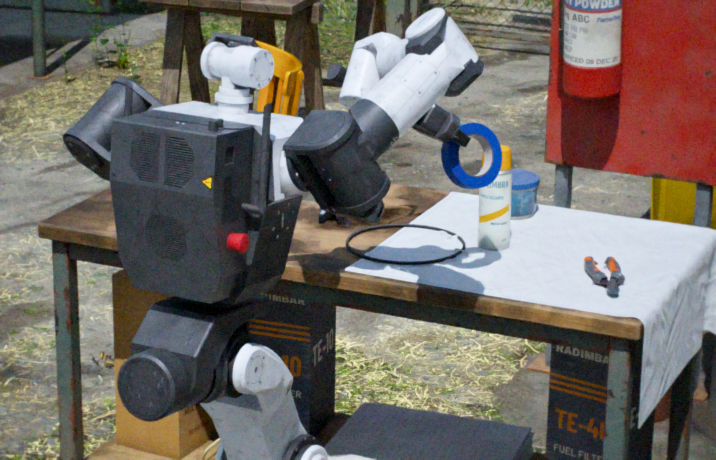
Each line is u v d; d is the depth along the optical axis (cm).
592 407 379.8
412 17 933.3
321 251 368.1
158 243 294.8
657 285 351.3
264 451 326.4
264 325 409.7
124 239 298.0
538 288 349.2
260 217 295.4
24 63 878.8
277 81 732.3
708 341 551.4
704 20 479.9
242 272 297.9
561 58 499.4
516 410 501.2
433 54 298.1
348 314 569.8
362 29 707.3
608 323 335.0
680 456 396.4
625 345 337.1
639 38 488.6
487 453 399.2
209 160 284.6
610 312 337.7
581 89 482.9
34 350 538.3
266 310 313.9
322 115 295.1
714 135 487.7
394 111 294.1
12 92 825.3
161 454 408.1
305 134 293.0
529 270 358.9
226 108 303.2
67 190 688.2
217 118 291.2
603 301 343.1
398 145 753.5
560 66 500.2
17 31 945.8
